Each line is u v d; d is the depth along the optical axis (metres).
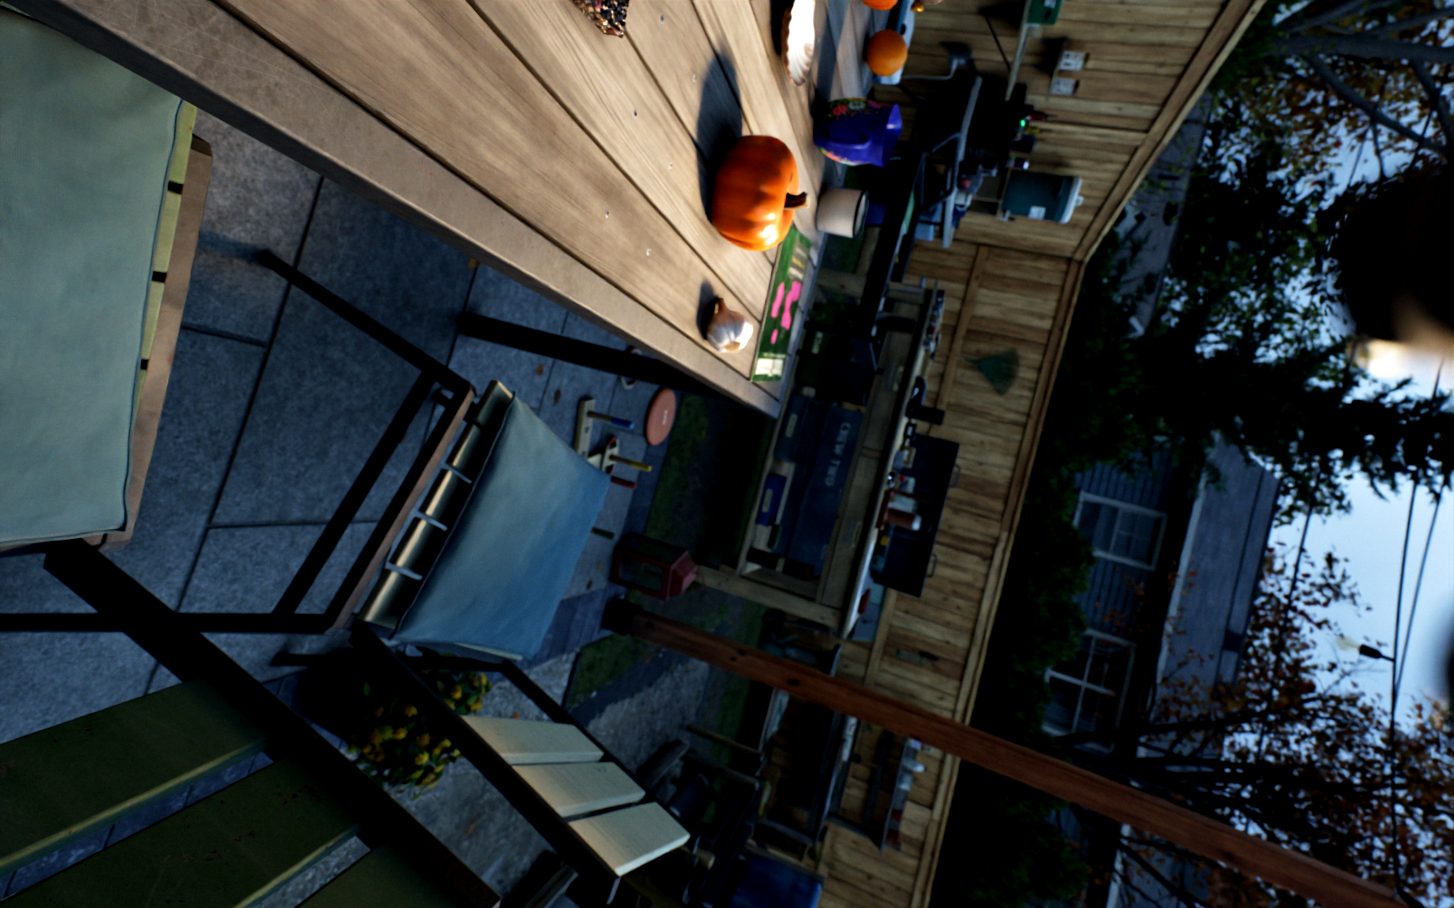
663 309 0.778
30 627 0.903
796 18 0.930
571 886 2.898
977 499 6.510
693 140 0.755
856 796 6.448
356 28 0.363
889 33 1.320
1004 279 6.683
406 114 0.401
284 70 0.335
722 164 0.800
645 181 0.672
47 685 1.022
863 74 1.393
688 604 3.762
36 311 0.471
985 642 6.327
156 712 0.489
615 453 2.412
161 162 0.527
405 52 0.392
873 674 6.530
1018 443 6.483
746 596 3.580
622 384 2.361
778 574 4.198
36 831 0.403
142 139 0.512
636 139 0.638
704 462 3.421
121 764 0.450
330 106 0.359
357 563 0.881
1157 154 4.559
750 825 3.904
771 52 0.899
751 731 6.870
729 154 0.803
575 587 2.434
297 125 0.346
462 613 0.978
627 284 0.686
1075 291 6.495
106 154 0.493
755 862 3.731
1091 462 7.480
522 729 0.967
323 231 1.210
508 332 1.539
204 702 0.511
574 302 0.609
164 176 0.533
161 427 1.056
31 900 0.377
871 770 6.458
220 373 1.112
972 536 6.483
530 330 1.527
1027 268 6.646
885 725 2.458
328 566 1.398
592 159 0.580
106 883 0.396
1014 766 2.352
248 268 1.111
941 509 5.541
